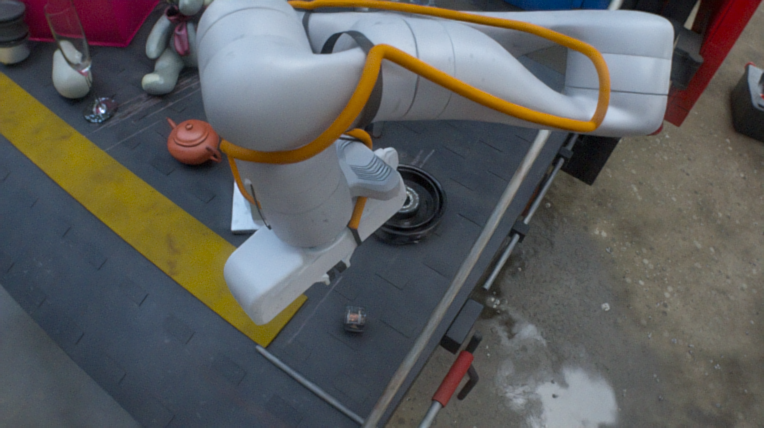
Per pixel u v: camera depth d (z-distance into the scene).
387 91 0.314
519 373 1.486
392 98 0.320
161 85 0.948
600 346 1.560
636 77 0.397
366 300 0.772
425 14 0.477
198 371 0.694
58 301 0.744
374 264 0.810
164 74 0.955
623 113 0.407
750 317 1.670
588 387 1.476
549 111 0.378
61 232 0.789
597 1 1.169
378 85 0.305
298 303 0.750
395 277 0.799
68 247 0.779
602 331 1.592
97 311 0.735
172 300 0.737
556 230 1.813
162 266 0.760
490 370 1.484
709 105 2.373
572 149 1.163
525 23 0.421
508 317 1.593
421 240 0.841
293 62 0.269
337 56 0.284
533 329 1.576
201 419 0.668
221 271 0.767
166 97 0.983
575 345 1.555
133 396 0.683
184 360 0.701
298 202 0.380
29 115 0.914
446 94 0.335
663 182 2.015
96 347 0.713
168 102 0.974
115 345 0.713
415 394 1.422
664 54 0.398
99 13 0.986
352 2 0.538
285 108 0.275
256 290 0.435
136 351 0.709
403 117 0.344
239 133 0.279
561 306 1.633
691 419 1.435
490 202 0.907
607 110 0.406
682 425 1.422
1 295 1.439
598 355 1.541
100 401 1.302
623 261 1.762
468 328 0.774
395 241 0.834
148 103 0.969
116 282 0.752
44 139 0.882
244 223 0.814
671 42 0.403
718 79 2.525
